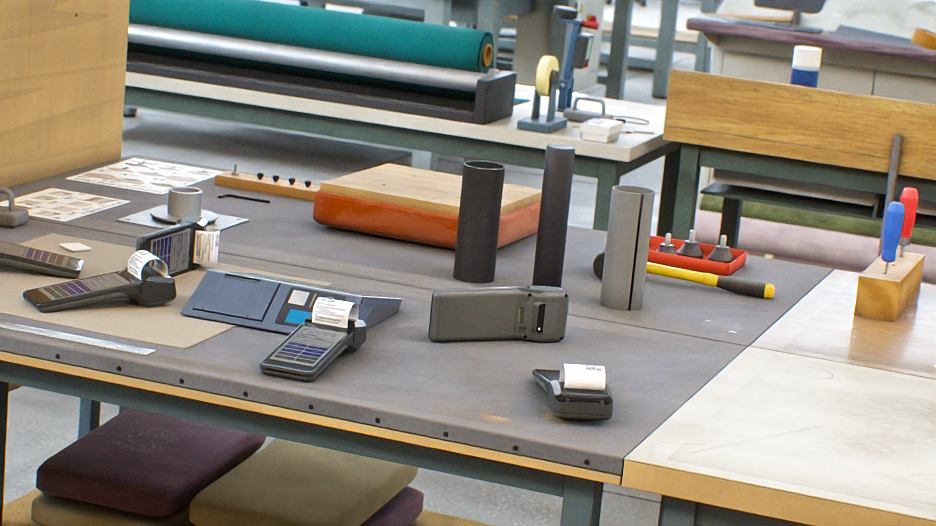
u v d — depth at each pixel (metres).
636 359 3.383
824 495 2.809
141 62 5.961
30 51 4.210
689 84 5.344
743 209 7.655
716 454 2.939
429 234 3.996
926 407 3.266
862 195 5.387
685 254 4.110
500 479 3.015
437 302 3.348
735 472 2.869
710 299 3.825
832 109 5.232
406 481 4.353
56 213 4.014
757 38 7.627
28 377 3.254
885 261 3.819
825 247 7.410
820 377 3.378
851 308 3.857
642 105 6.036
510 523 5.151
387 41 5.554
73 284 3.395
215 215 4.062
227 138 9.806
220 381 3.078
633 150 5.351
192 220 3.669
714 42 7.914
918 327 3.763
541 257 3.750
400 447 3.060
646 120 5.759
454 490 5.347
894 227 3.798
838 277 4.097
